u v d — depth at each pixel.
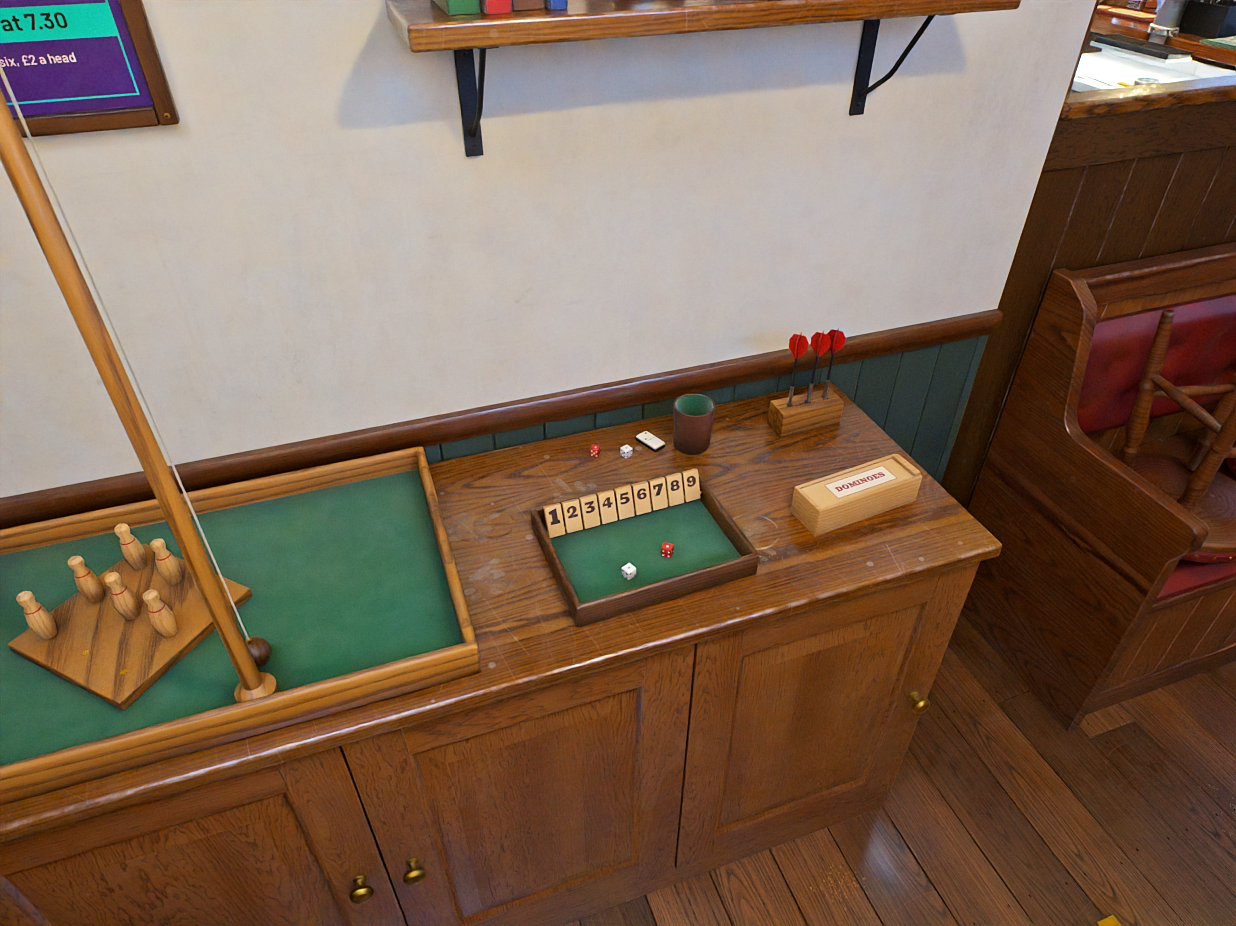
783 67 1.215
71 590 1.138
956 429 1.860
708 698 1.237
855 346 1.572
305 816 1.074
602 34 0.913
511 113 1.122
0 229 1.000
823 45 1.215
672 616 1.122
